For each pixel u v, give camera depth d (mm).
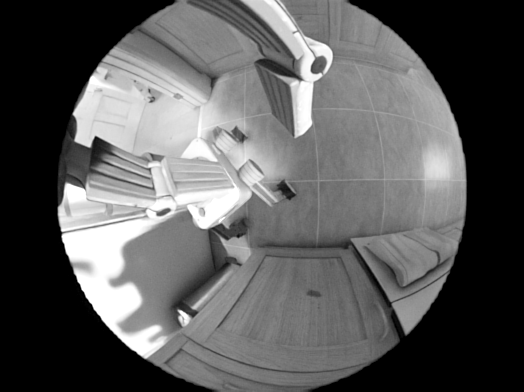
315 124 722
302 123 60
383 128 581
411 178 529
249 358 122
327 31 359
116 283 251
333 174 710
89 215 715
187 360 85
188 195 56
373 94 570
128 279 324
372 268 318
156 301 424
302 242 779
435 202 430
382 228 616
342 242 703
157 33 232
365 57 495
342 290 310
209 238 986
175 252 658
